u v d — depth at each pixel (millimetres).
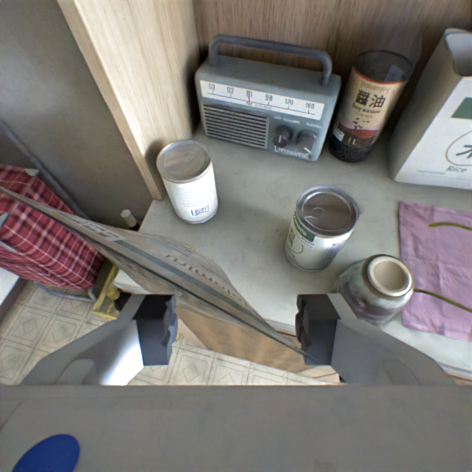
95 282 1329
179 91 467
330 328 84
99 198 1141
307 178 503
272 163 524
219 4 441
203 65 456
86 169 976
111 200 1129
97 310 1034
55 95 711
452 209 458
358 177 500
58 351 70
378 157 521
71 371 63
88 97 689
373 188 487
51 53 607
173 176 378
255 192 492
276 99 429
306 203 348
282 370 1036
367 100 405
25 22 560
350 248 432
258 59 499
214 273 125
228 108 473
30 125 842
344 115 449
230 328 538
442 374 62
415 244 430
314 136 454
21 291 1322
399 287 310
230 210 476
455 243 428
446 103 354
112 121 740
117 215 1238
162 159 394
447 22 390
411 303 387
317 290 402
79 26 257
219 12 450
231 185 502
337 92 416
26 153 805
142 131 381
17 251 846
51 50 601
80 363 66
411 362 65
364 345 76
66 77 653
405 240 434
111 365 78
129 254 86
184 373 1123
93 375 65
